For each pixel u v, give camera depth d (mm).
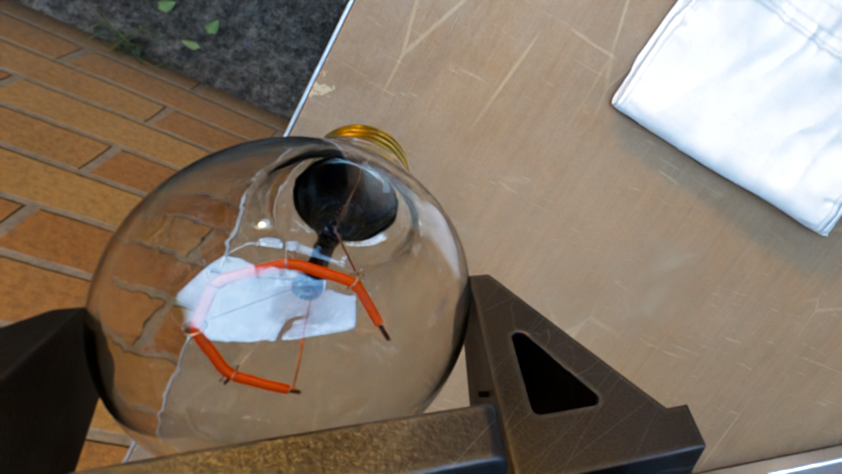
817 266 419
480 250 353
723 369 436
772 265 409
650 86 330
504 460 68
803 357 451
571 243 366
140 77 880
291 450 63
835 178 379
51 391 89
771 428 473
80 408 98
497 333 113
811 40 336
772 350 440
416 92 310
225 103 953
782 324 432
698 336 418
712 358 429
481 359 114
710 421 454
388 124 313
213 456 61
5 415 78
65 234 566
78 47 859
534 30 312
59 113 712
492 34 307
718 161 354
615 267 380
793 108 354
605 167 351
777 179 366
